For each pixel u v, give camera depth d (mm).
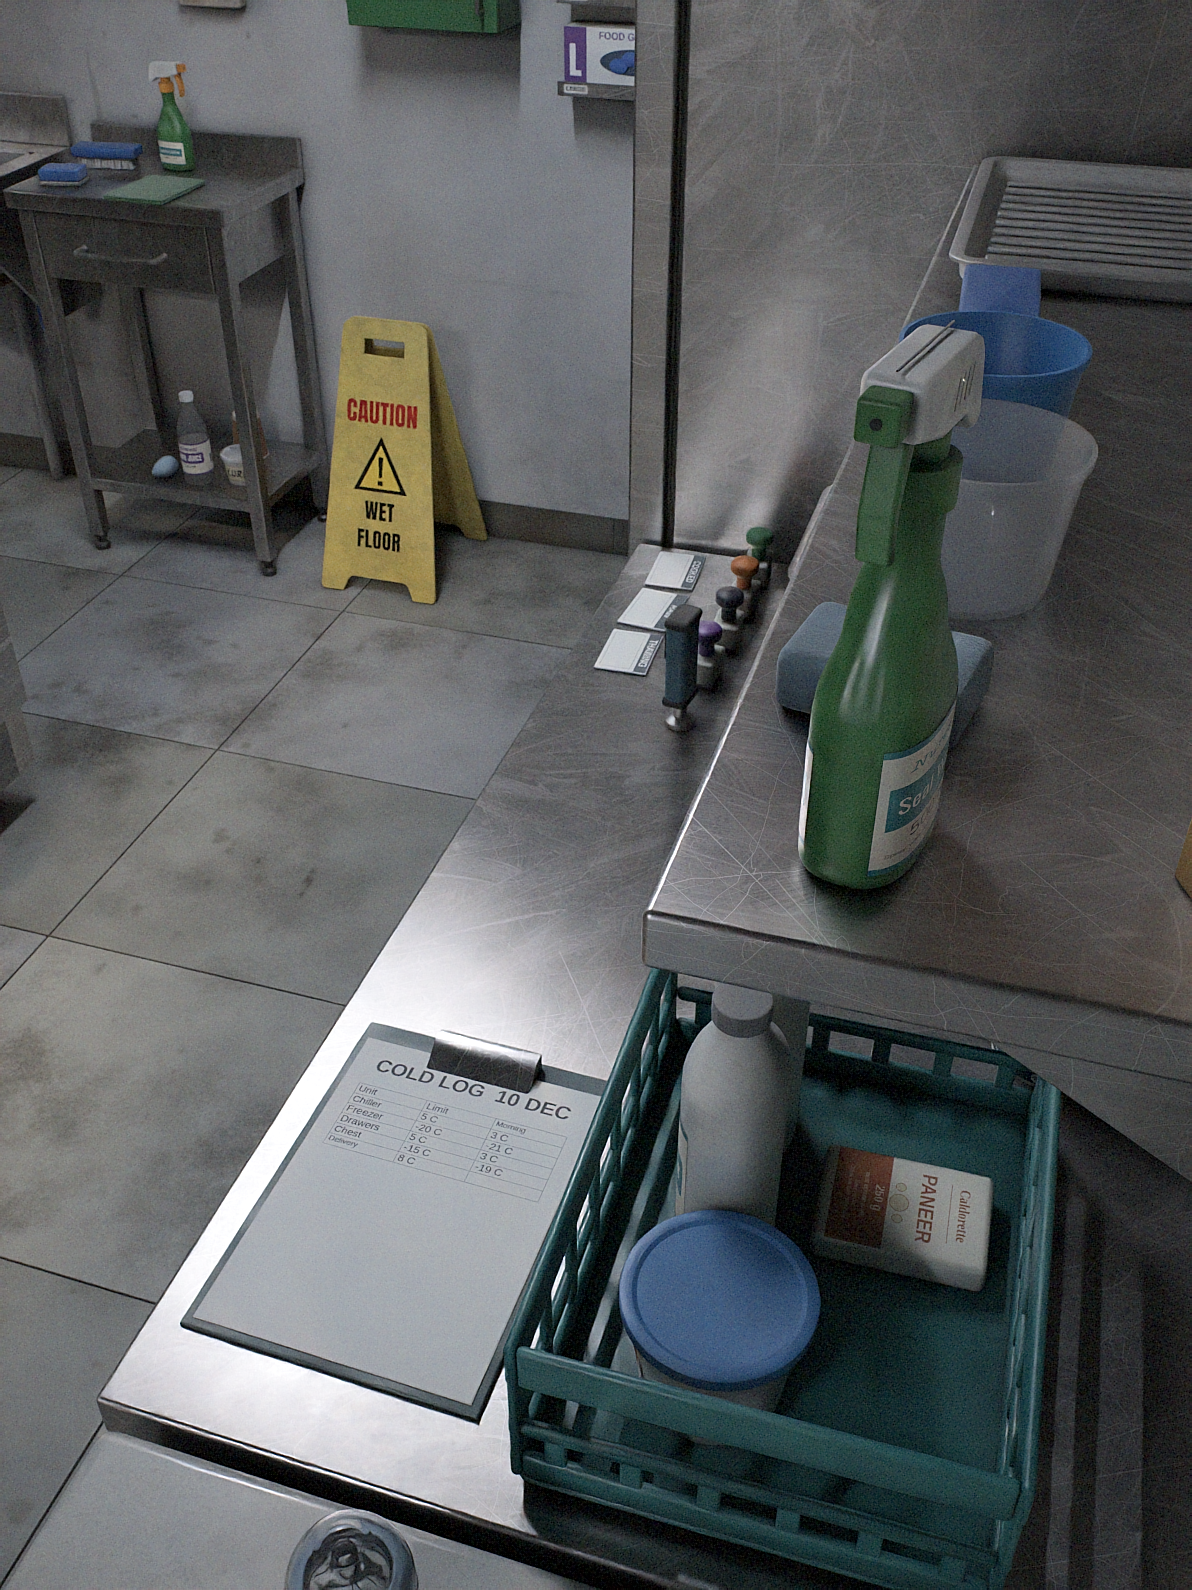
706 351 1826
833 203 1682
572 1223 959
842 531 901
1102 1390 1006
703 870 645
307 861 2804
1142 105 1534
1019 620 816
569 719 1656
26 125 3587
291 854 2821
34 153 3535
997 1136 1160
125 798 2964
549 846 1476
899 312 1729
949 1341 1017
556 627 3493
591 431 3610
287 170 3404
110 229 3277
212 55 3366
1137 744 721
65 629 3494
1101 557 874
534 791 1549
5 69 3540
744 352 1813
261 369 3794
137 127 3494
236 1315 1047
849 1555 881
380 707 3224
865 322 1747
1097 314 1207
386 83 3282
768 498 1913
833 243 1707
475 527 3817
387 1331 1037
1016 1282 1028
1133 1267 1083
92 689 3286
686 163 1706
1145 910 624
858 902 628
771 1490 873
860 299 1734
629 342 3451
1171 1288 1069
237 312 3314
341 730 3154
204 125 3467
